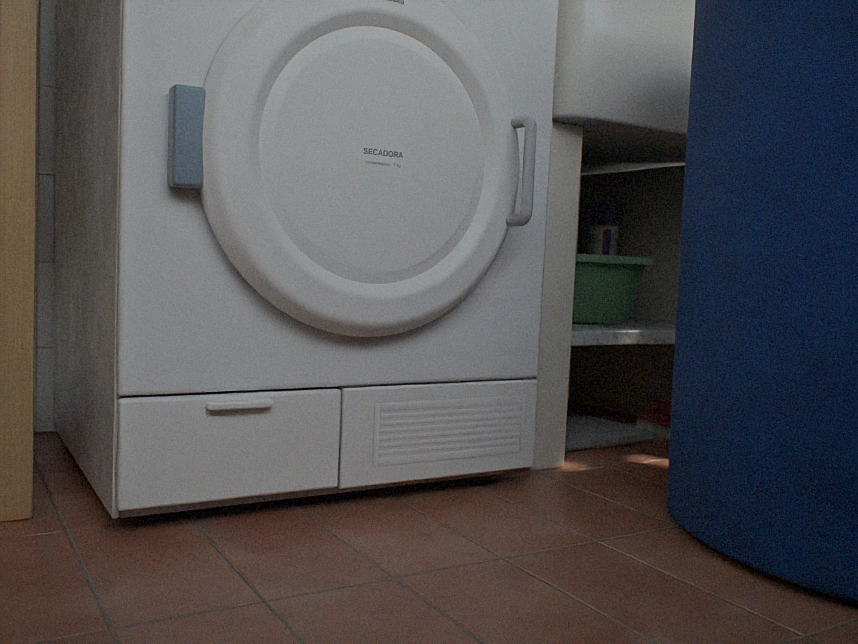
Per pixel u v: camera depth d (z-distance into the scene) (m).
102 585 0.806
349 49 0.976
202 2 0.924
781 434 0.861
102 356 0.996
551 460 1.347
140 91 0.899
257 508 1.073
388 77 1.004
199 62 0.928
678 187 1.760
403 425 1.107
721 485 0.934
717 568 0.926
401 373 1.096
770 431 0.872
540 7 1.161
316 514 1.057
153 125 0.909
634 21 1.292
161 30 0.904
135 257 0.911
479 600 0.809
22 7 0.940
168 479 0.948
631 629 0.760
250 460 0.997
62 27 1.311
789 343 0.852
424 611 0.779
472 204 1.085
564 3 1.255
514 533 1.017
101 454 1.002
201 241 0.946
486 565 0.904
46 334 1.441
